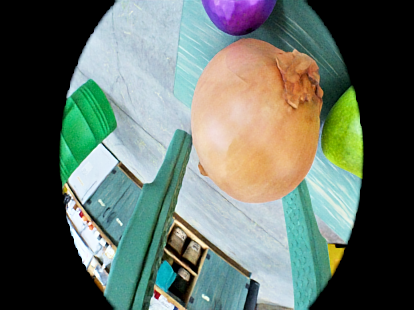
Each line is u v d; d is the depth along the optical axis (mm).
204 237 2298
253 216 1241
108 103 1409
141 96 1083
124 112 1360
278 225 1135
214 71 57
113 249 1792
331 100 84
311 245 61
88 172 2032
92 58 1133
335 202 124
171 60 773
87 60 1195
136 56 876
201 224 2024
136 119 1313
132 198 2121
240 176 55
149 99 1055
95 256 1920
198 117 62
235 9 54
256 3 52
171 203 58
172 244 2164
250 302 2201
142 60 871
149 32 732
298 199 77
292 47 81
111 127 1546
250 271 2212
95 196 1928
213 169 63
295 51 55
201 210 1737
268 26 81
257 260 1789
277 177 52
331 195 122
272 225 1176
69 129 1089
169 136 1195
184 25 105
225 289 1969
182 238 2273
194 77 128
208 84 58
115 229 1848
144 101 1099
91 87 1296
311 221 68
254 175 53
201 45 109
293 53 54
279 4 71
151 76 913
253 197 61
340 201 120
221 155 55
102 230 1775
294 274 66
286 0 68
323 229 902
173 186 61
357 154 59
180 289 1921
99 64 1128
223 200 1341
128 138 1651
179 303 1728
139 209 52
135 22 731
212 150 58
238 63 52
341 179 108
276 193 58
